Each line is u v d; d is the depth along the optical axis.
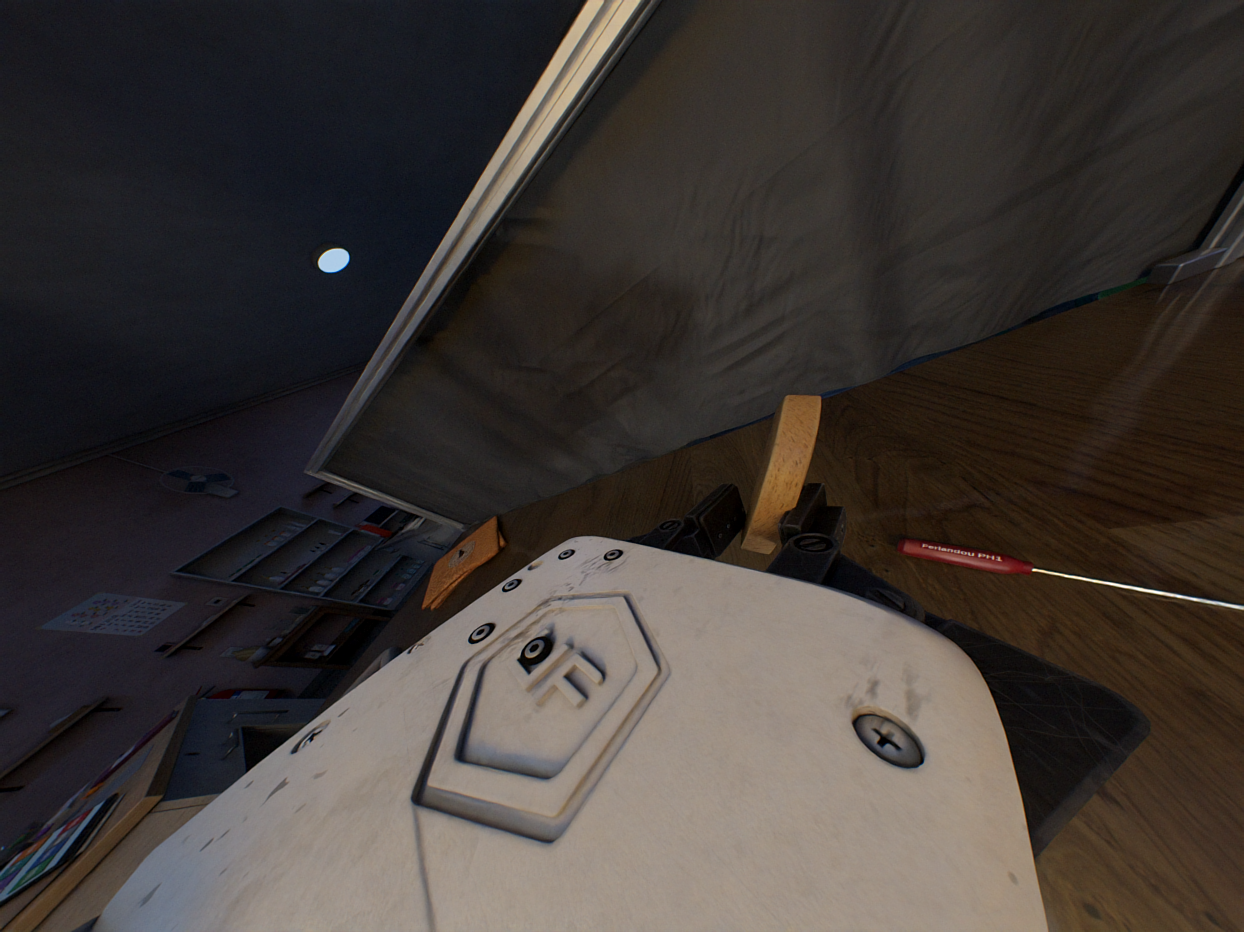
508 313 0.457
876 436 0.396
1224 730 0.144
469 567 0.824
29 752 1.574
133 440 2.283
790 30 0.236
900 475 0.336
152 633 2.045
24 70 0.807
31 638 1.746
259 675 2.321
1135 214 0.309
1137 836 0.138
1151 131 0.266
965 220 0.320
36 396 1.563
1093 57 0.238
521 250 0.390
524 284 0.424
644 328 0.461
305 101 1.247
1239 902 0.119
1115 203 0.306
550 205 0.345
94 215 1.130
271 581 2.476
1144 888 0.130
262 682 2.319
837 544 0.071
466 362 0.545
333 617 2.771
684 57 0.255
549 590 0.068
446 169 2.047
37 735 1.662
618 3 0.219
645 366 0.522
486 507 1.074
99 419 1.949
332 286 2.303
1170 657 0.166
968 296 0.378
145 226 1.256
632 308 0.436
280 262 1.825
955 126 0.271
